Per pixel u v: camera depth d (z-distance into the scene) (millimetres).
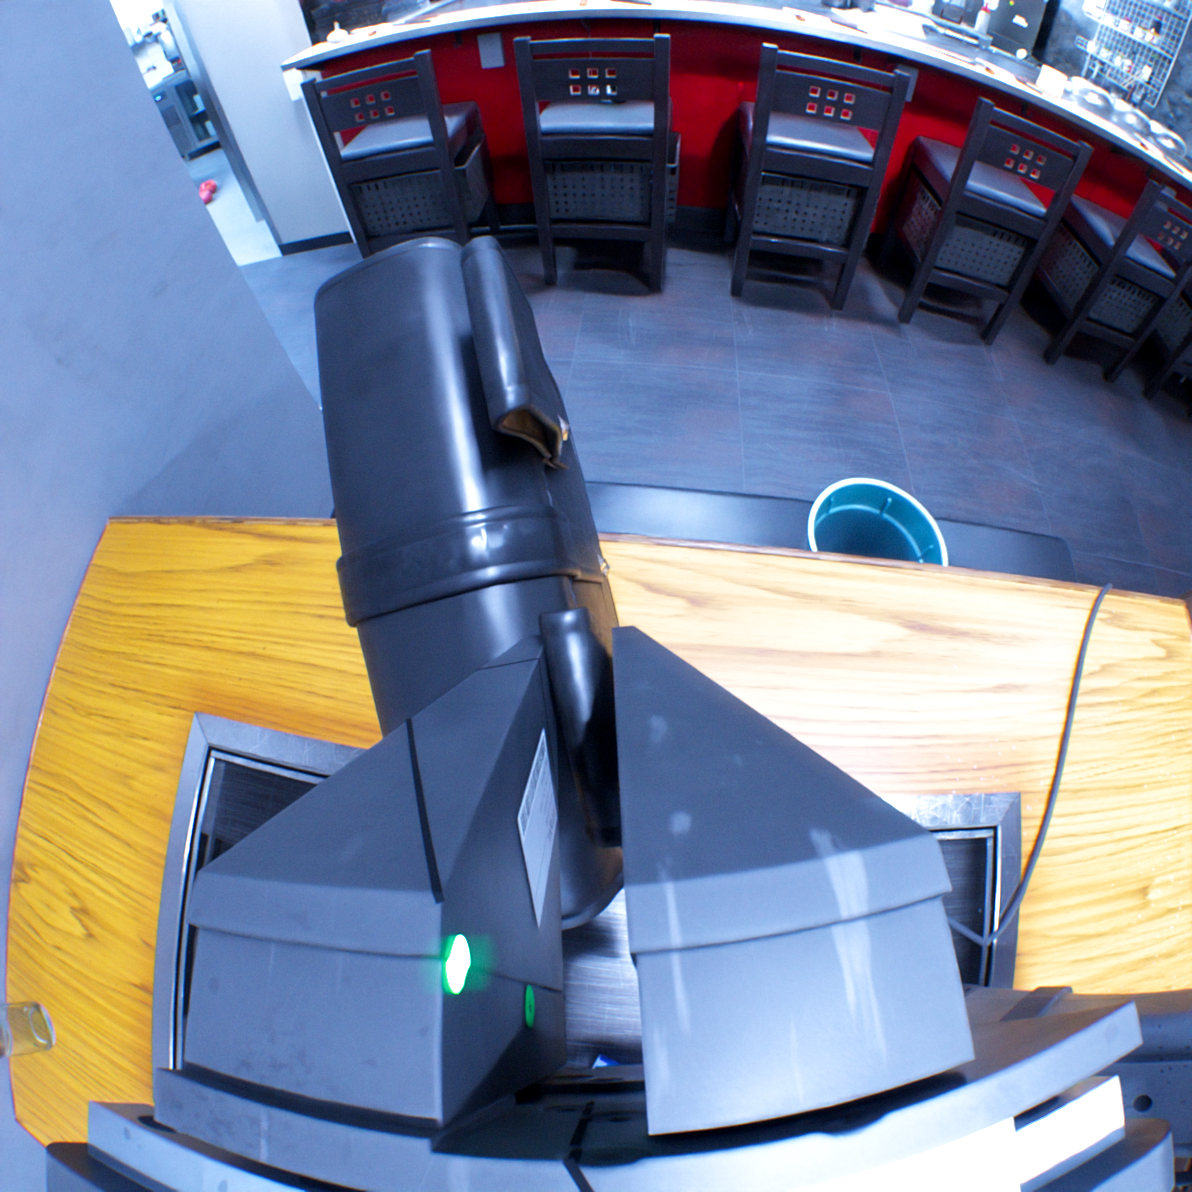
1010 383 1410
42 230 287
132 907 311
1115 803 307
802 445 1312
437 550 139
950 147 1144
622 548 418
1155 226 836
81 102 253
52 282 325
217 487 667
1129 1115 69
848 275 1404
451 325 145
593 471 1301
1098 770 320
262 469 766
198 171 2814
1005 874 298
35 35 151
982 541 710
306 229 1782
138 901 314
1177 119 980
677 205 1665
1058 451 1297
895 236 1530
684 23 1033
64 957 285
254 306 665
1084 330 1282
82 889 314
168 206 442
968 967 287
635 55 1154
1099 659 356
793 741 58
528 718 87
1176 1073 64
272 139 1377
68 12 166
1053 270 1321
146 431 516
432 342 143
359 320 146
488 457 144
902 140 1232
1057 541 706
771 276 1612
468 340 147
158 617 416
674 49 1120
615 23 1057
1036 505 1221
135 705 382
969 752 339
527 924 66
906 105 1113
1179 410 1395
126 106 311
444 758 64
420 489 142
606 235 1425
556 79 985
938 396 1380
